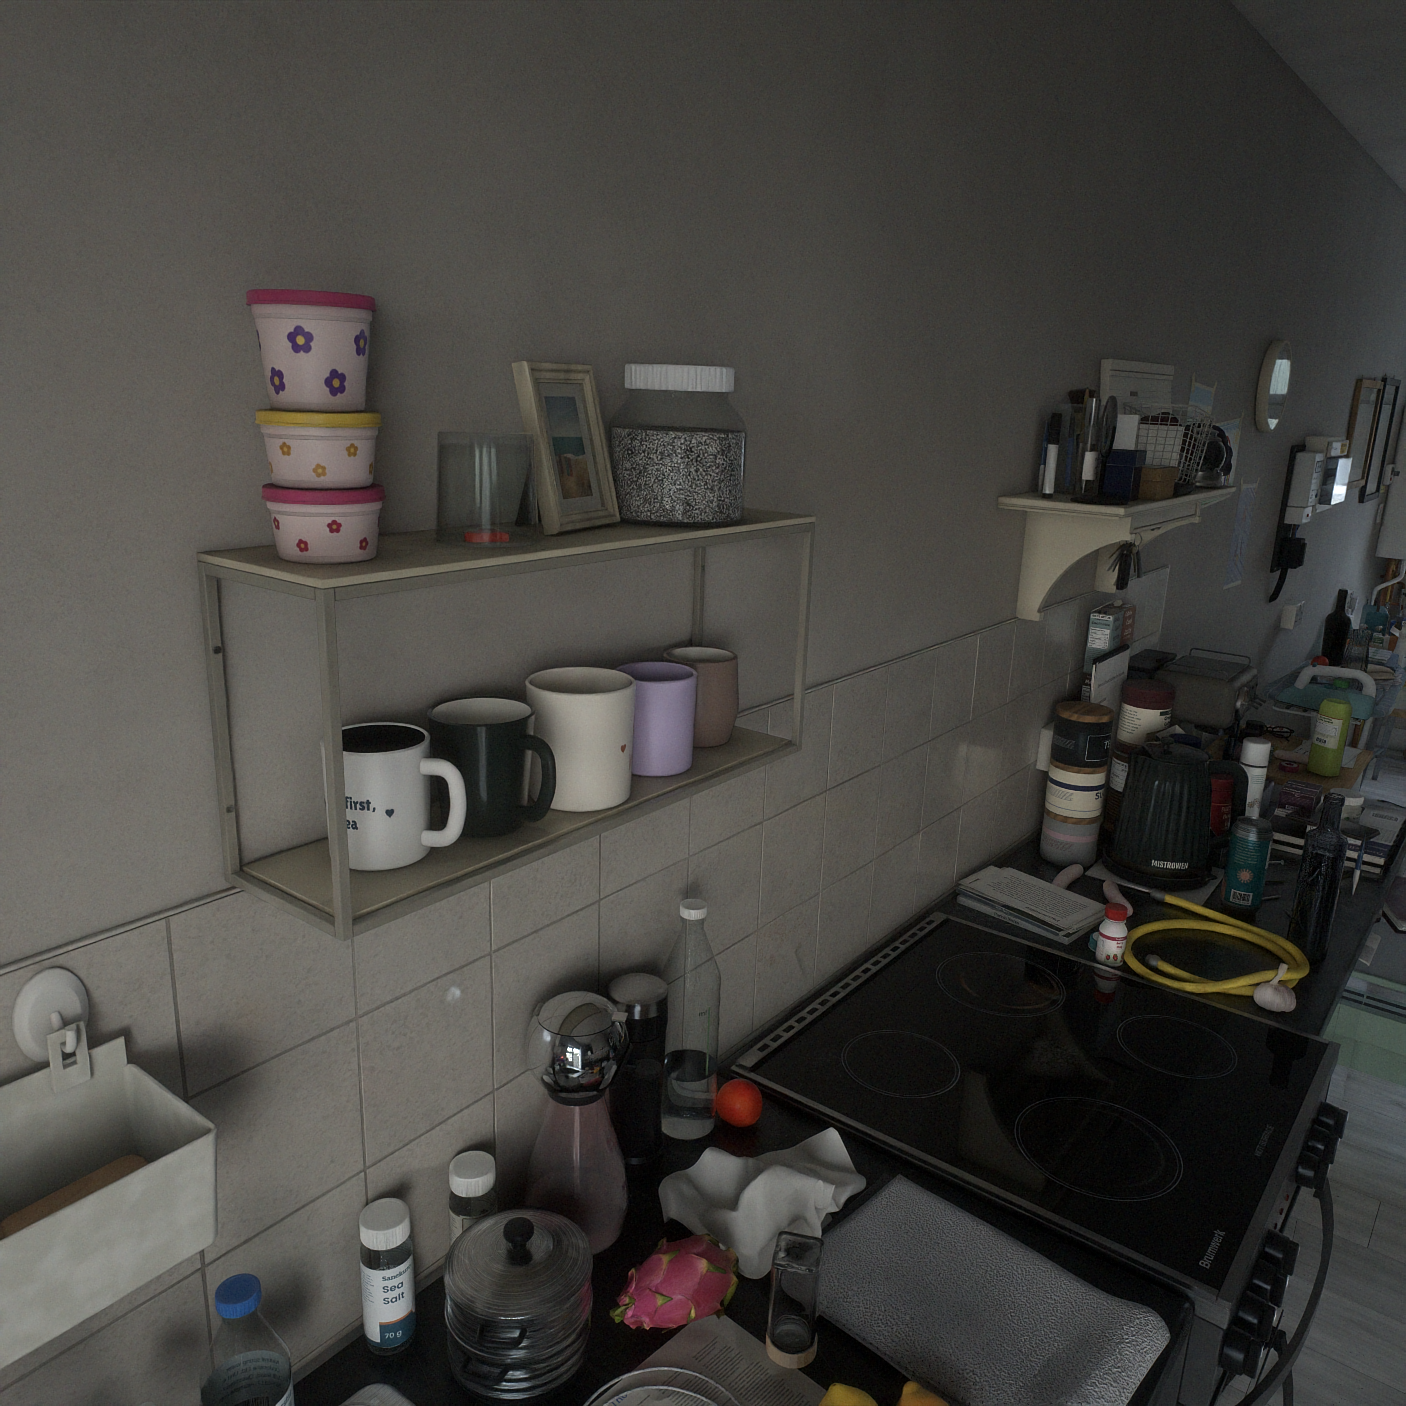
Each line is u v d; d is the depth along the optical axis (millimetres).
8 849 738
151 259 738
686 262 1152
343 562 772
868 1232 1177
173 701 808
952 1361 1026
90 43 686
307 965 936
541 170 980
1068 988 1689
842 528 1497
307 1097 962
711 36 1117
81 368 717
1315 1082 1475
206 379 782
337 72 815
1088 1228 1204
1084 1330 1063
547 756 903
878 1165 1312
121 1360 868
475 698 973
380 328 884
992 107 1602
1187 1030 1588
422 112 877
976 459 1781
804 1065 1474
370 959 988
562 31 970
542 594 1080
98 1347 850
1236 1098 1437
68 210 694
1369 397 4540
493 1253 999
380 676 948
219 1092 892
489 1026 1126
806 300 1332
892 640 1672
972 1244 1165
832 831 1622
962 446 1733
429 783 882
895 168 1431
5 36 651
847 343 1420
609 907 1243
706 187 1154
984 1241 1169
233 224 777
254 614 845
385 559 797
